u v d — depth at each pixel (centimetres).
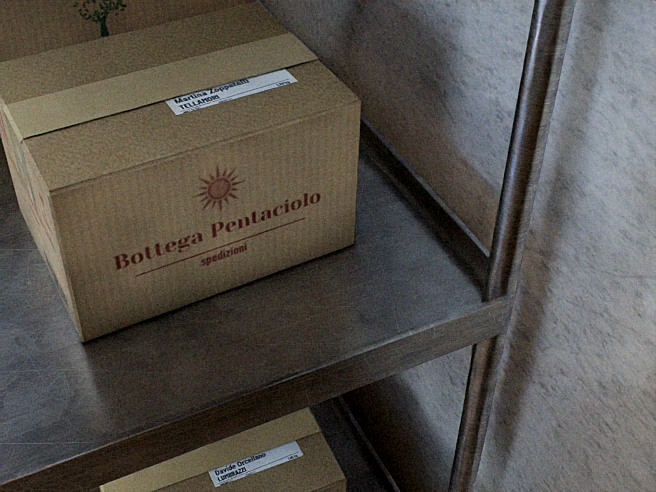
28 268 74.0
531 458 90.0
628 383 72.1
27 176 65.4
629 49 61.7
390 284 73.1
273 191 68.3
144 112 65.7
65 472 58.2
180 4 86.8
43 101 66.4
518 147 60.8
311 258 74.9
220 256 69.6
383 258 75.4
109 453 59.0
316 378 64.1
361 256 75.6
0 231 77.5
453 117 85.6
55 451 60.6
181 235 66.4
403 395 116.4
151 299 68.6
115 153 61.8
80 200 60.2
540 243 78.1
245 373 65.9
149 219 64.0
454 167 88.1
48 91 67.7
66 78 69.1
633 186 65.2
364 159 85.9
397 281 73.4
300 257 74.1
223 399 61.3
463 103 83.3
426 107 89.9
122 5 84.4
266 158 66.1
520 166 61.5
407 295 72.2
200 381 65.3
